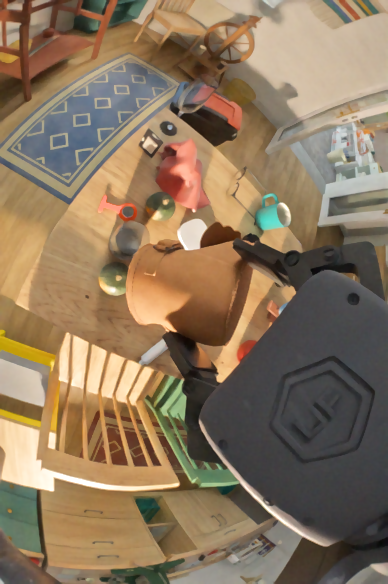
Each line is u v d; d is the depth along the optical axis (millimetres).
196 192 487
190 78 1221
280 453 59
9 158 709
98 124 952
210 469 580
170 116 468
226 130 919
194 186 483
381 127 2321
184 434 1463
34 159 799
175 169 450
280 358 76
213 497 1474
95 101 900
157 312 154
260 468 60
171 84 1143
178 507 1186
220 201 576
